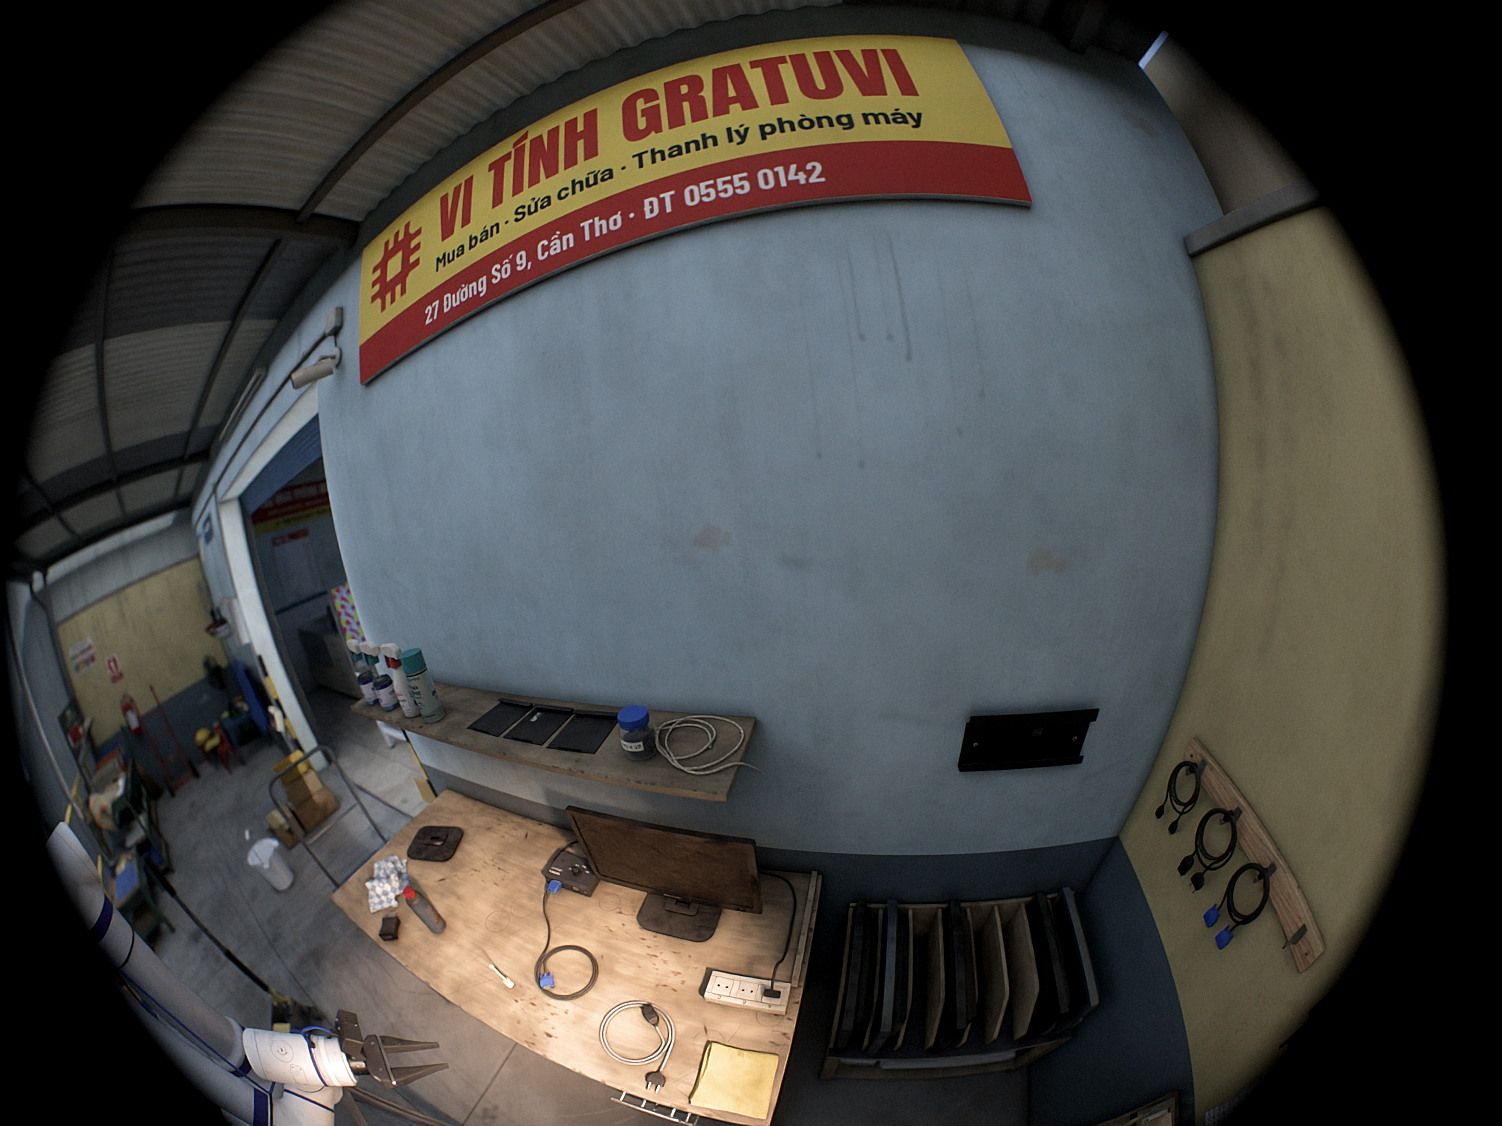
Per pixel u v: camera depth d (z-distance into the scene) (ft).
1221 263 0.762
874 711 2.667
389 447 3.088
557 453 2.657
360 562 3.747
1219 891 1.010
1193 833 1.480
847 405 2.109
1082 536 1.942
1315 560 0.706
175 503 6.365
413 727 3.040
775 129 1.506
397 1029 2.752
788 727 2.882
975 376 1.857
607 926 2.944
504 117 1.728
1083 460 1.807
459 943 2.583
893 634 2.465
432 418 2.849
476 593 3.291
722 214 1.812
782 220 1.805
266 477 5.446
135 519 4.815
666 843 2.704
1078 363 1.631
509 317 2.399
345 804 7.313
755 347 2.123
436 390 2.752
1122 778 2.281
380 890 2.861
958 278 1.682
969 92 1.034
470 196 2.023
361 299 2.579
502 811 4.358
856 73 1.179
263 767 8.100
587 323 2.297
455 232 2.165
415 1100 1.767
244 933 2.871
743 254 1.937
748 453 2.343
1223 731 1.427
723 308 2.083
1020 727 2.409
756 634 2.709
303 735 8.083
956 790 2.701
